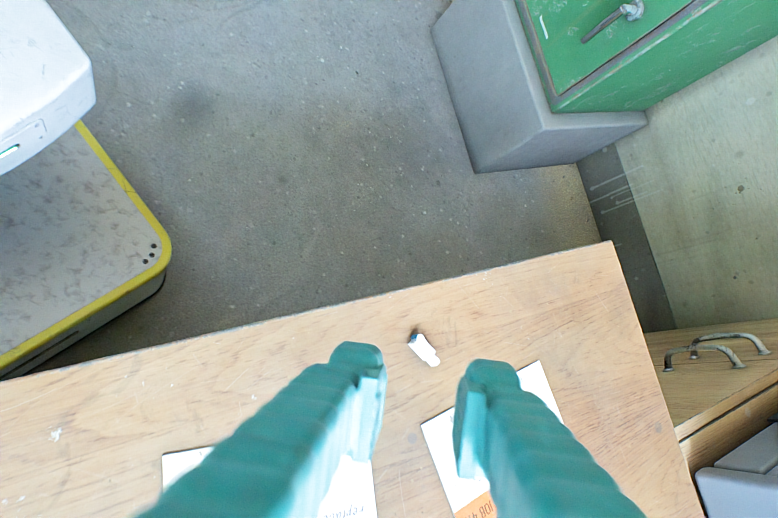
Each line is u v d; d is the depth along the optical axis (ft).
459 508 1.348
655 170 4.845
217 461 0.377
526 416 0.603
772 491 1.806
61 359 3.060
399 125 4.658
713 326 4.268
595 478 0.430
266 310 3.699
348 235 4.151
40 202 2.392
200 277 3.541
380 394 0.753
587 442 1.616
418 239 4.458
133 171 3.500
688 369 3.038
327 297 3.941
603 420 1.670
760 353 2.927
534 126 4.159
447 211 4.679
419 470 1.329
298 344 1.260
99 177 2.534
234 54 4.061
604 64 3.669
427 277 4.408
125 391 1.066
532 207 5.202
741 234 4.298
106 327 2.999
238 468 0.365
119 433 1.044
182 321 3.420
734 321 4.472
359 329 1.344
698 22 3.174
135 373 1.082
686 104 4.493
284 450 0.407
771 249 4.129
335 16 4.615
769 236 4.124
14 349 2.220
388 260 4.269
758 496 1.849
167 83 3.755
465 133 4.920
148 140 3.595
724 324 4.223
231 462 0.379
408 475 1.312
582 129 4.368
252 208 3.831
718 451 2.204
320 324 1.298
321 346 1.286
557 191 5.434
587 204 5.612
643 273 5.148
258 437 0.432
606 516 0.361
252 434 0.442
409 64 4.889
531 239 5.089
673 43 3.388
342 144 4.328
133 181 3.485
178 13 3.924
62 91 1.553
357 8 4.756
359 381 0.726
